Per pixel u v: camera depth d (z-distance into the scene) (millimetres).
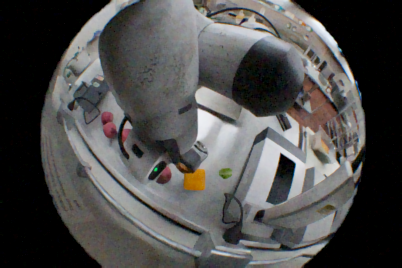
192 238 254
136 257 84
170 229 251
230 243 161
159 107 79
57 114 167
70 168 134
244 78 83
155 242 158
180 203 392
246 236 320
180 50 56
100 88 466
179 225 310
